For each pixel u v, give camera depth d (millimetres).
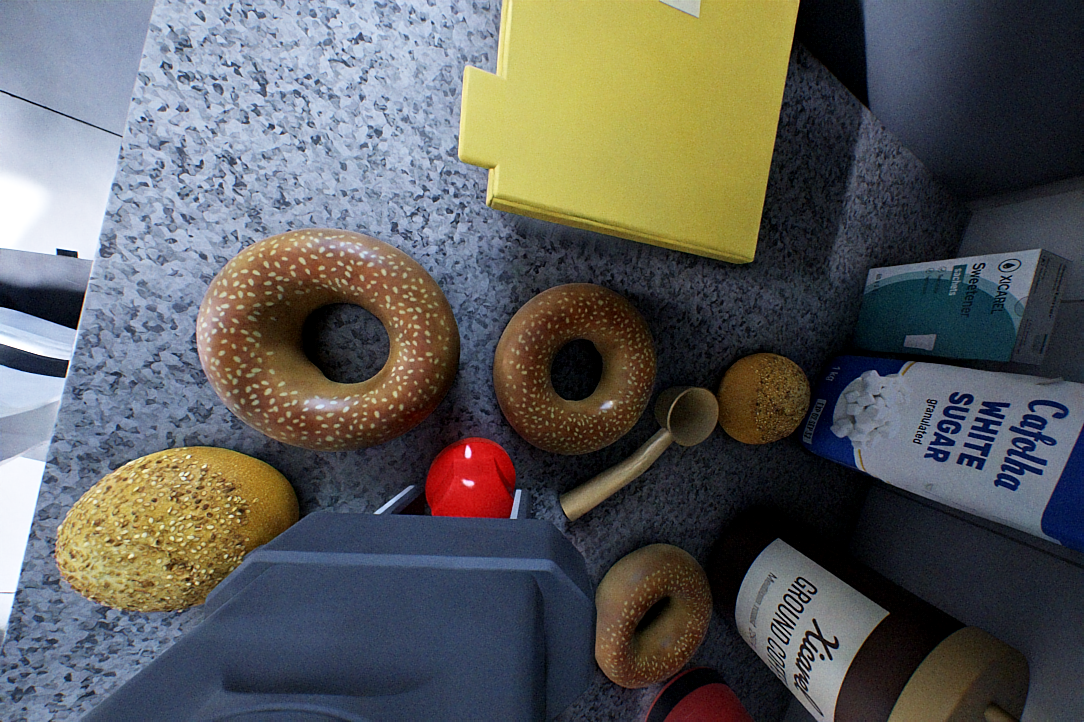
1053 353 245
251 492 133
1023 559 233
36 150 694
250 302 117
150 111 124
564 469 206
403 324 134
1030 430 168
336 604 76
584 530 218
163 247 131
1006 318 203
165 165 127
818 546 229
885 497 309
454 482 149
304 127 139
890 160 261
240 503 130
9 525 767
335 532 100
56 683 140
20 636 134
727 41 125
